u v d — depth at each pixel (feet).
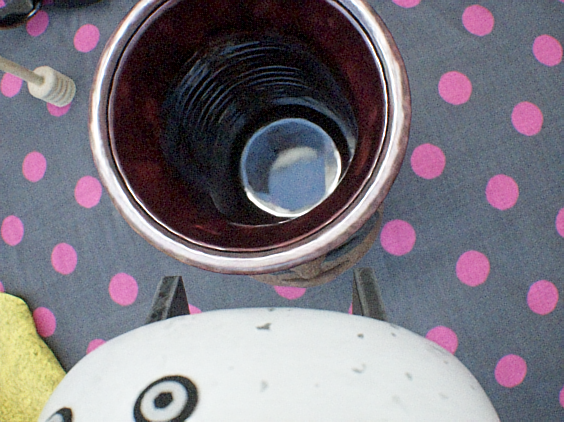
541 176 0.766
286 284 0.603
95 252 0.875
